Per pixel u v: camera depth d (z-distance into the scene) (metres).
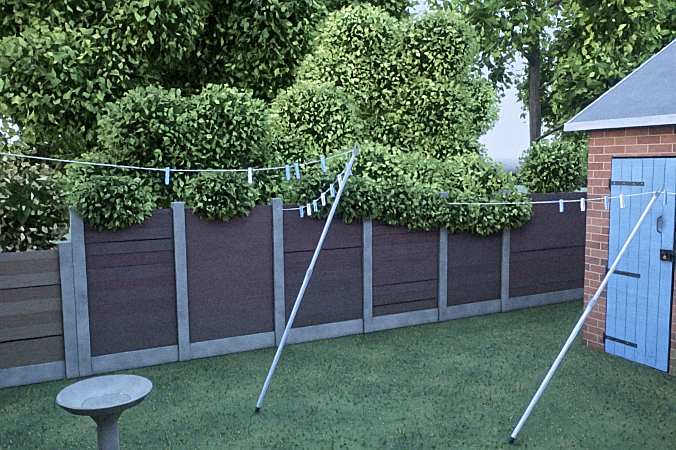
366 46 7.613
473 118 8.329
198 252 5.526
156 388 4.872
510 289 7.268
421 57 7.589
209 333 5.641
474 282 7.009
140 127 5.657
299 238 5.965
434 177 6.891
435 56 7.568
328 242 6.113
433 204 6.504
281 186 6.344
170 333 5.478
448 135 7.798
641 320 5.268
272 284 5.881
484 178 7.169
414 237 6.577
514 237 7.222
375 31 7.754
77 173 5.554
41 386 4.943
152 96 5.763
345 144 7.379
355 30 7.485
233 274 5.694
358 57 7.679
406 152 7.750
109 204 5.065
